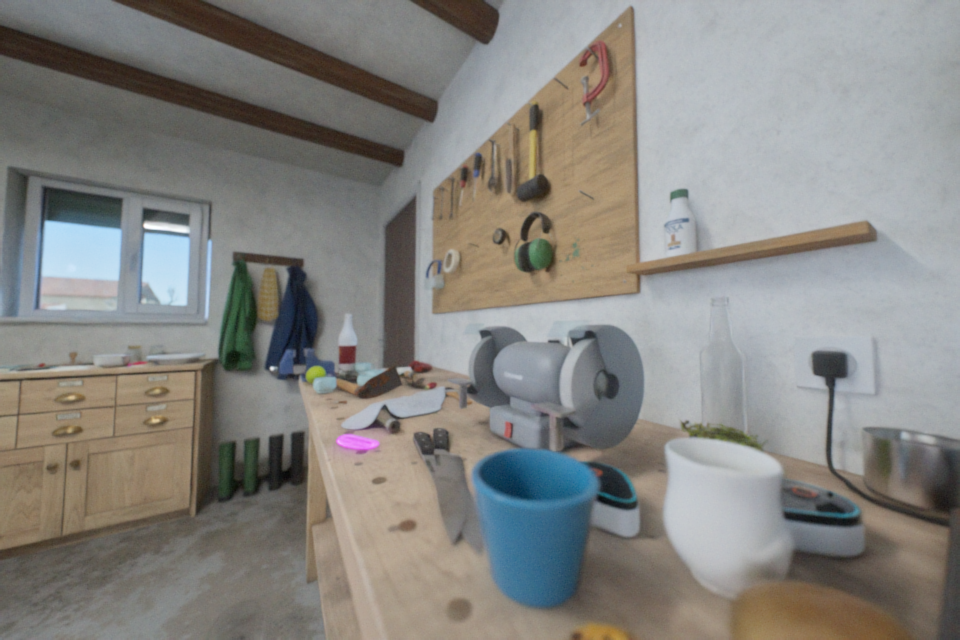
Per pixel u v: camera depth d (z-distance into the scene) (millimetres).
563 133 958
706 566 242
